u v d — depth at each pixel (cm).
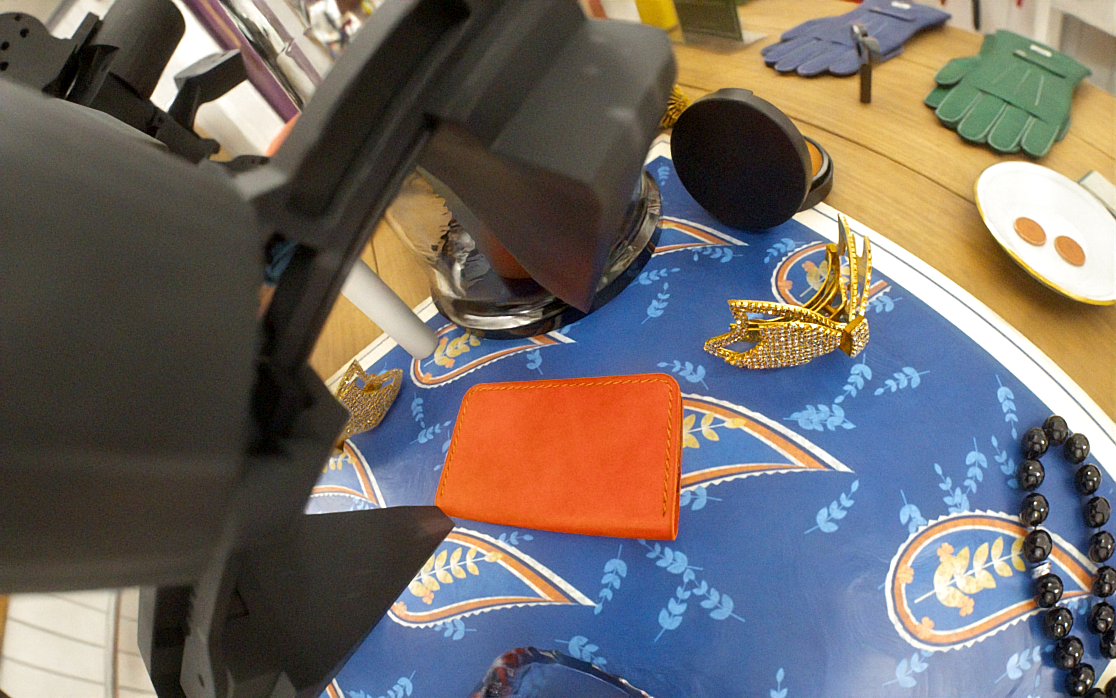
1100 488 5.6
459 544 17.2
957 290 12.4
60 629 44.3
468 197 8.5
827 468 12.3
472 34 5.0
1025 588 6.2
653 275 20.7
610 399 16.3
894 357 12.9
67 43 9.9
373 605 8.7
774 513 12.4
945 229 13.9
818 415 13.4
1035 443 7.6
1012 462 8.5
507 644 13.8
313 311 5.6
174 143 19.7
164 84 186.4
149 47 14.8
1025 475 7.5
